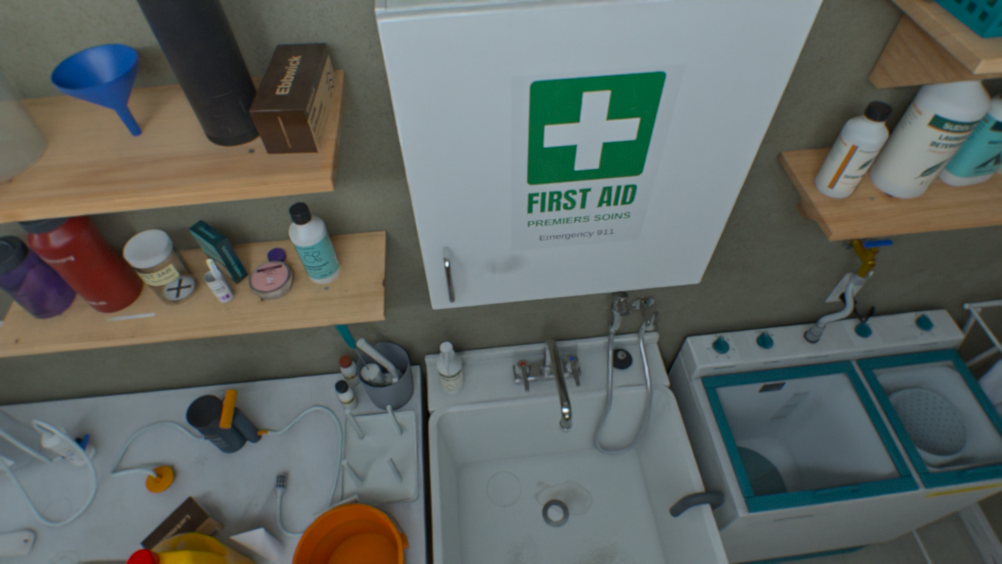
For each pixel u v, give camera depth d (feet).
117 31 2.286
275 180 2.075
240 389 4.535
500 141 2.272
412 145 2.242
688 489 4.086
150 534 3.607
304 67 2.171
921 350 4.696
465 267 2.892
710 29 1.970
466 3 1.870
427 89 2.048
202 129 2.279
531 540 4.753
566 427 3.728
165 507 3.969
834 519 4.452
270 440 4.264
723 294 4.360
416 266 3.703
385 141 2.880
